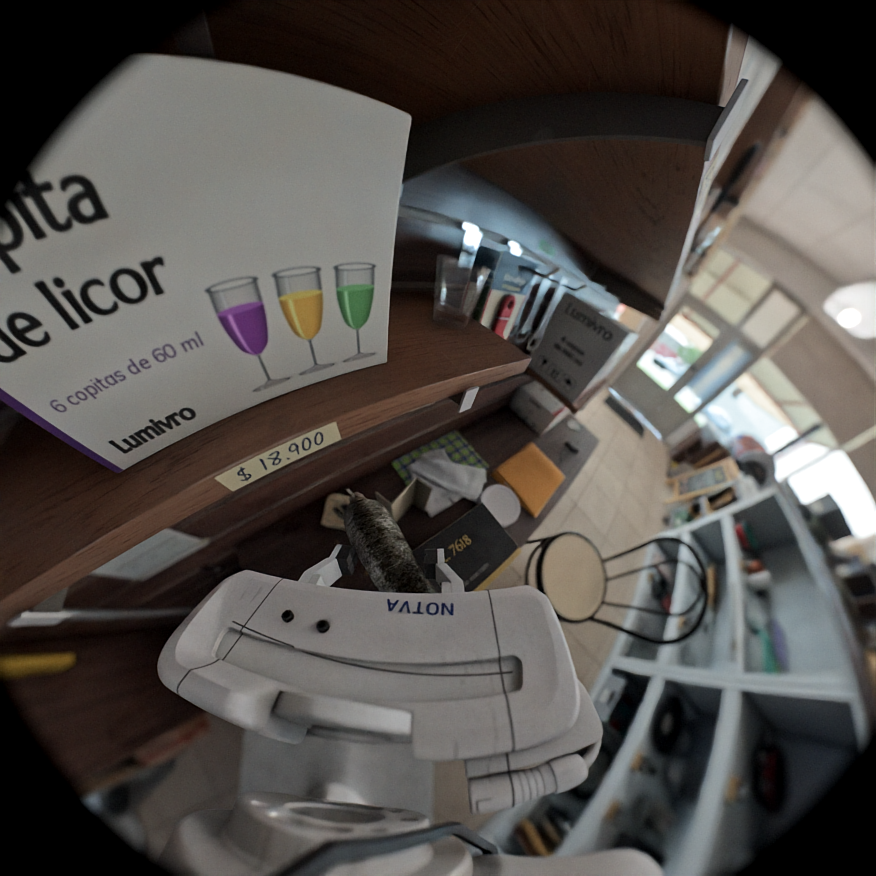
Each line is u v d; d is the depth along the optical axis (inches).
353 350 4.04
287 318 2.62
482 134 2.09
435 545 9.62
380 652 2.49
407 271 8.53
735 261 39.03
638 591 42.36
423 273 9.12
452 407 22.87
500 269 7.42
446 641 2.79
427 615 3.28
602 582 27.64
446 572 4.75
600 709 21.21
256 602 2.74
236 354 2.37
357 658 2.32
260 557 13.56
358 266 2.72
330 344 3.56
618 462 77.15
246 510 12.08
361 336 3.90
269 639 2.18
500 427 30.63
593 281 18.76
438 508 20.70
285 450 3.21
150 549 6.36
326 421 3.53
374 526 6.01
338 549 5.19
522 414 32.78
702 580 14.15
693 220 2.20
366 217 2.11
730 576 21.12
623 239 6.21
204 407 2.43
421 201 5.89
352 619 2.99
